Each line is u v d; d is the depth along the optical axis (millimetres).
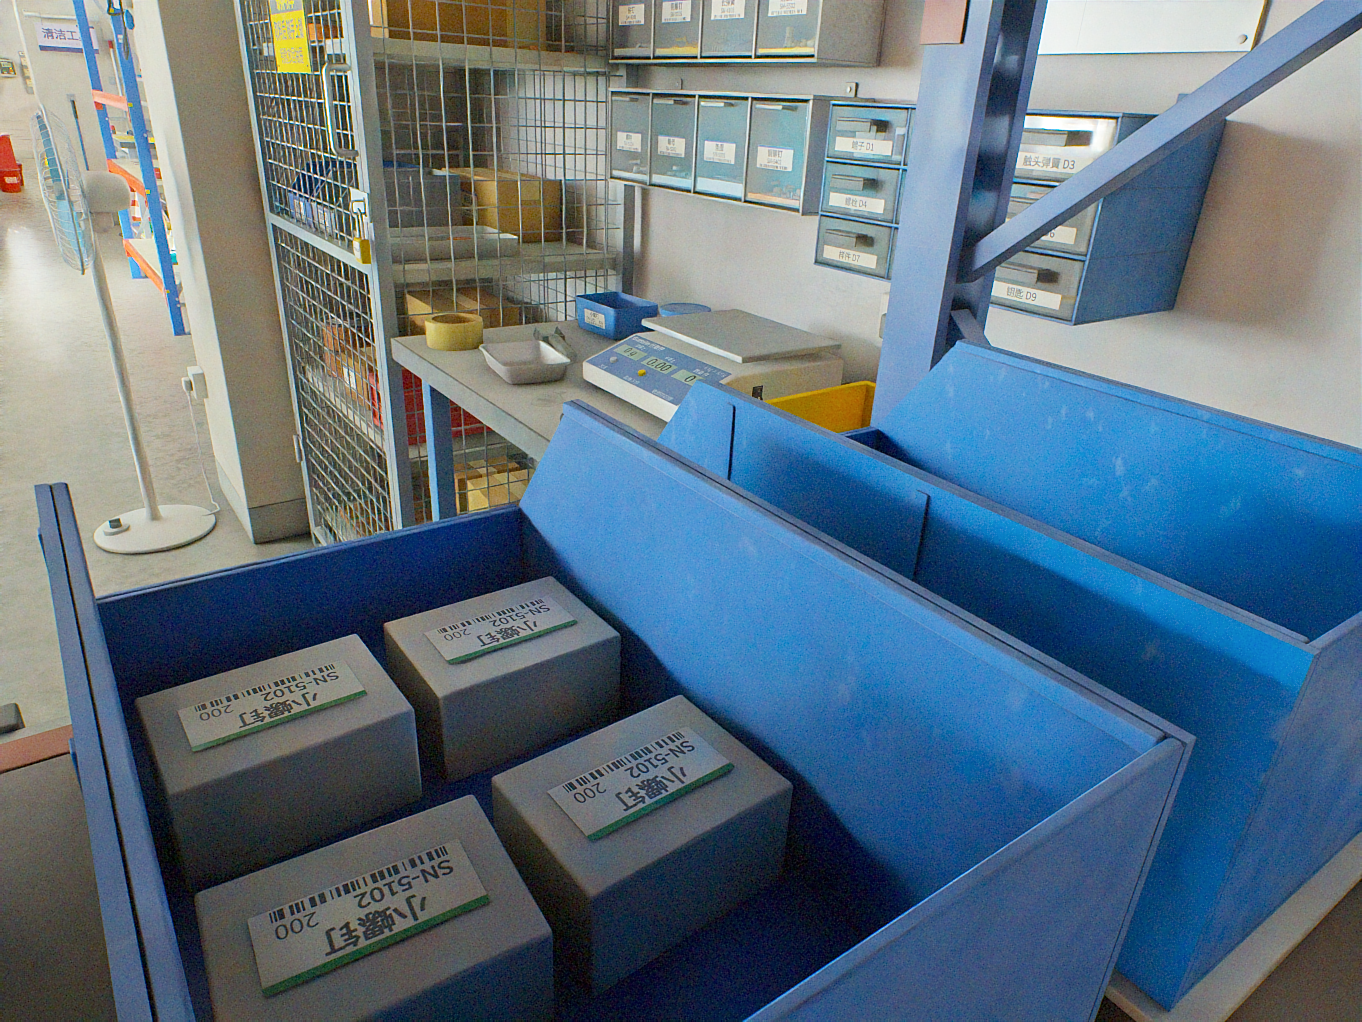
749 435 416
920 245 618
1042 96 1174
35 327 4860
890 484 349
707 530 337
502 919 257
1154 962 295
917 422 592
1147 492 472
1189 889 279
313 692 347
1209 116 473
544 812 296
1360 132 911
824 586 289
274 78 2300
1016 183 1047
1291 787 276
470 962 244
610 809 297
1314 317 976
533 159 2332
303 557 416
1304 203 962
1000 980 185
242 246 2398
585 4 1736
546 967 258
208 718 330
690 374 1328
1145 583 270
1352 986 330
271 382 2569
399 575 448
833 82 1456
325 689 349
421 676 364
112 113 7883
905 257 631
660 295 1987
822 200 1245
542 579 438
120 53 4274
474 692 358
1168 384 1119
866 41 1344
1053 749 229
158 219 4604
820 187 1397
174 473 3173
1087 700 213
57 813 377
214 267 2378
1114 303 1011
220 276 2394
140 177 4894
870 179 1153
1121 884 210
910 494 341
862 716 287
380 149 1610
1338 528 403
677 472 336
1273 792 266
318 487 2557
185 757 312
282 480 2691
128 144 6049
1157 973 295
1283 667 243
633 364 1400
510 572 487
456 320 1700
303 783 324
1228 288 1040
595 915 269
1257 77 449
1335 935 351
